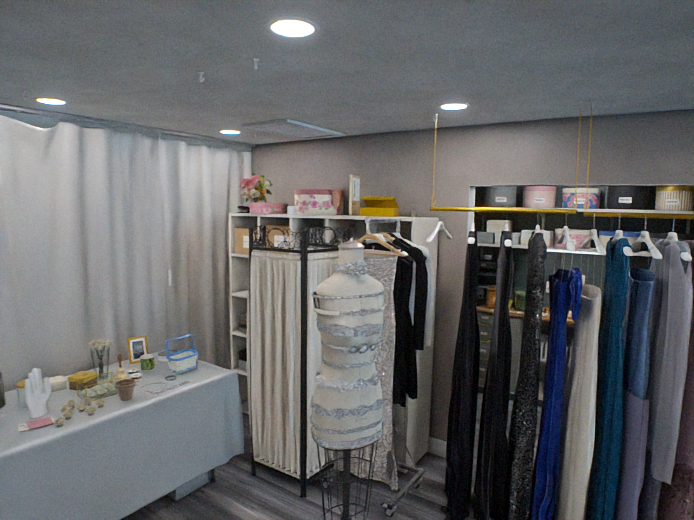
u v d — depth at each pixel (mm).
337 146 3709
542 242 2297
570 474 2364
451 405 2770
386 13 1344
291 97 2410
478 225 4928
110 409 2389
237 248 3943
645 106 2364
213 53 1719
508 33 1467
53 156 2838
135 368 2971
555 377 2387
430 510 2760
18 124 2599
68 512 2152
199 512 2692
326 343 1852
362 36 1533
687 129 2387
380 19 1389
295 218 3561
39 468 2030
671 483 2122
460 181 3150
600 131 2633
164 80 2091
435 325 3349
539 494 2502
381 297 1911
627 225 4121
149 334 3463
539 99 2320
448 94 2282
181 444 2699
